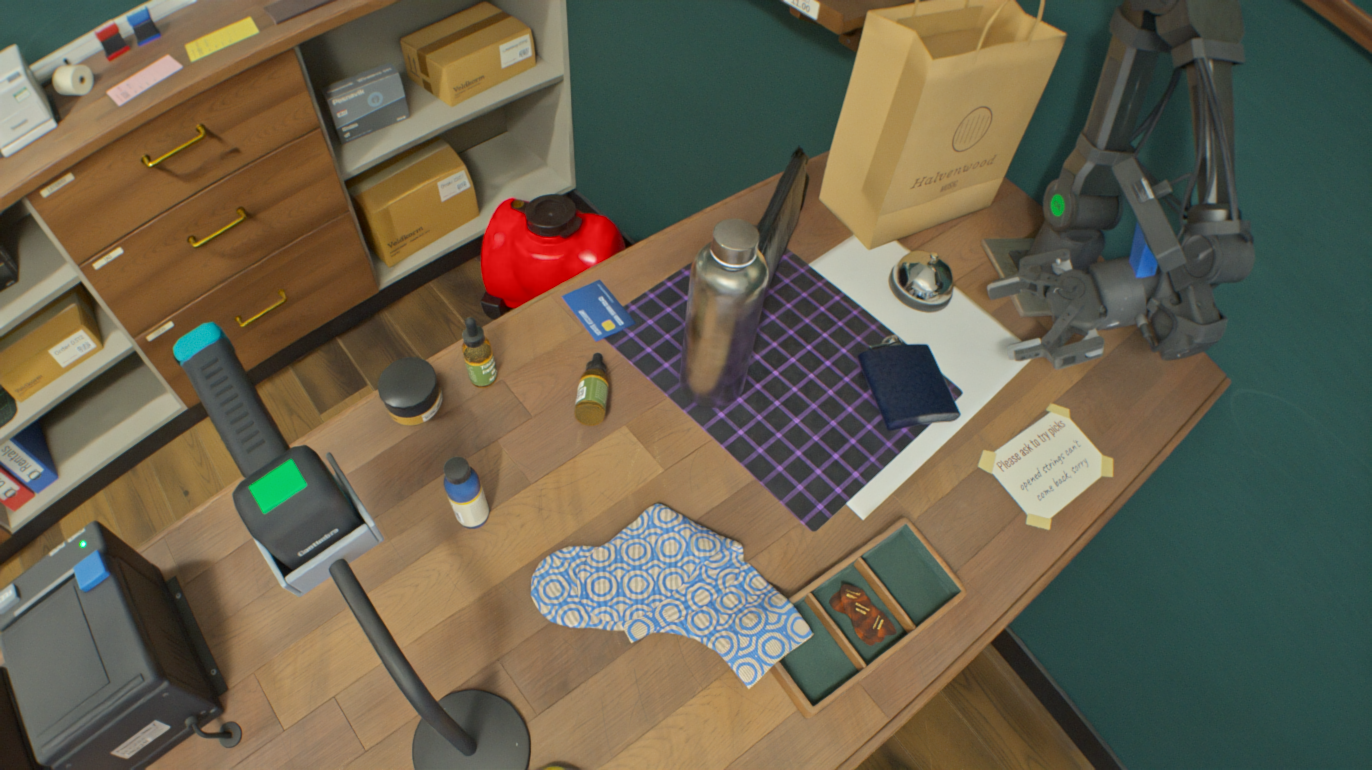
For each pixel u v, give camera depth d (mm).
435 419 814
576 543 756
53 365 1526
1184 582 1112
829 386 828
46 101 1175
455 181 1921
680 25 1356
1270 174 661
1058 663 1531
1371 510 751
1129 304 688
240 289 1667
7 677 679
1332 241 638
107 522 1832
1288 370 773
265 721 684
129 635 578
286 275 1728
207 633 718
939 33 759
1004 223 950
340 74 1741
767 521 765
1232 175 551
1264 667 1032
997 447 802
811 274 896
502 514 768
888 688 697
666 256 908
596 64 1674
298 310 1838
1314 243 659
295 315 1844
